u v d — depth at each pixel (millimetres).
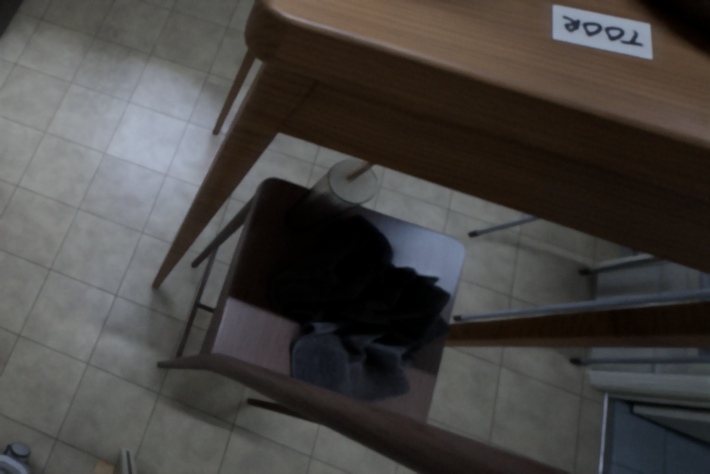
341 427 156
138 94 1033
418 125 200
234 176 304
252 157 271
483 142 195
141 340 863
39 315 879
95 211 945
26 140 999
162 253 916
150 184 963
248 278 427
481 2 150
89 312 880
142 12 1105
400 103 166
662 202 188
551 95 140
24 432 815
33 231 933
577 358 832
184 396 831
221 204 359
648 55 142
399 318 383
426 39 146
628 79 140
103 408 826
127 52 1069
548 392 827
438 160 217
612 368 802
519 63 143
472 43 145
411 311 363
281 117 224
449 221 931
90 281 899
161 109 1020
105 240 925
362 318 369
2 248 922
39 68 1057
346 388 387
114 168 976
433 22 148
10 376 845
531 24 147
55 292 893
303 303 413
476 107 154
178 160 980
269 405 711
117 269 906
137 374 844
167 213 942
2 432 815
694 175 146
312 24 149
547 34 146
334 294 370
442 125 195
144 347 859
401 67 150
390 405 391
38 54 1070
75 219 940
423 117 194
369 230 415
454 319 865
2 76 1051
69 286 896
